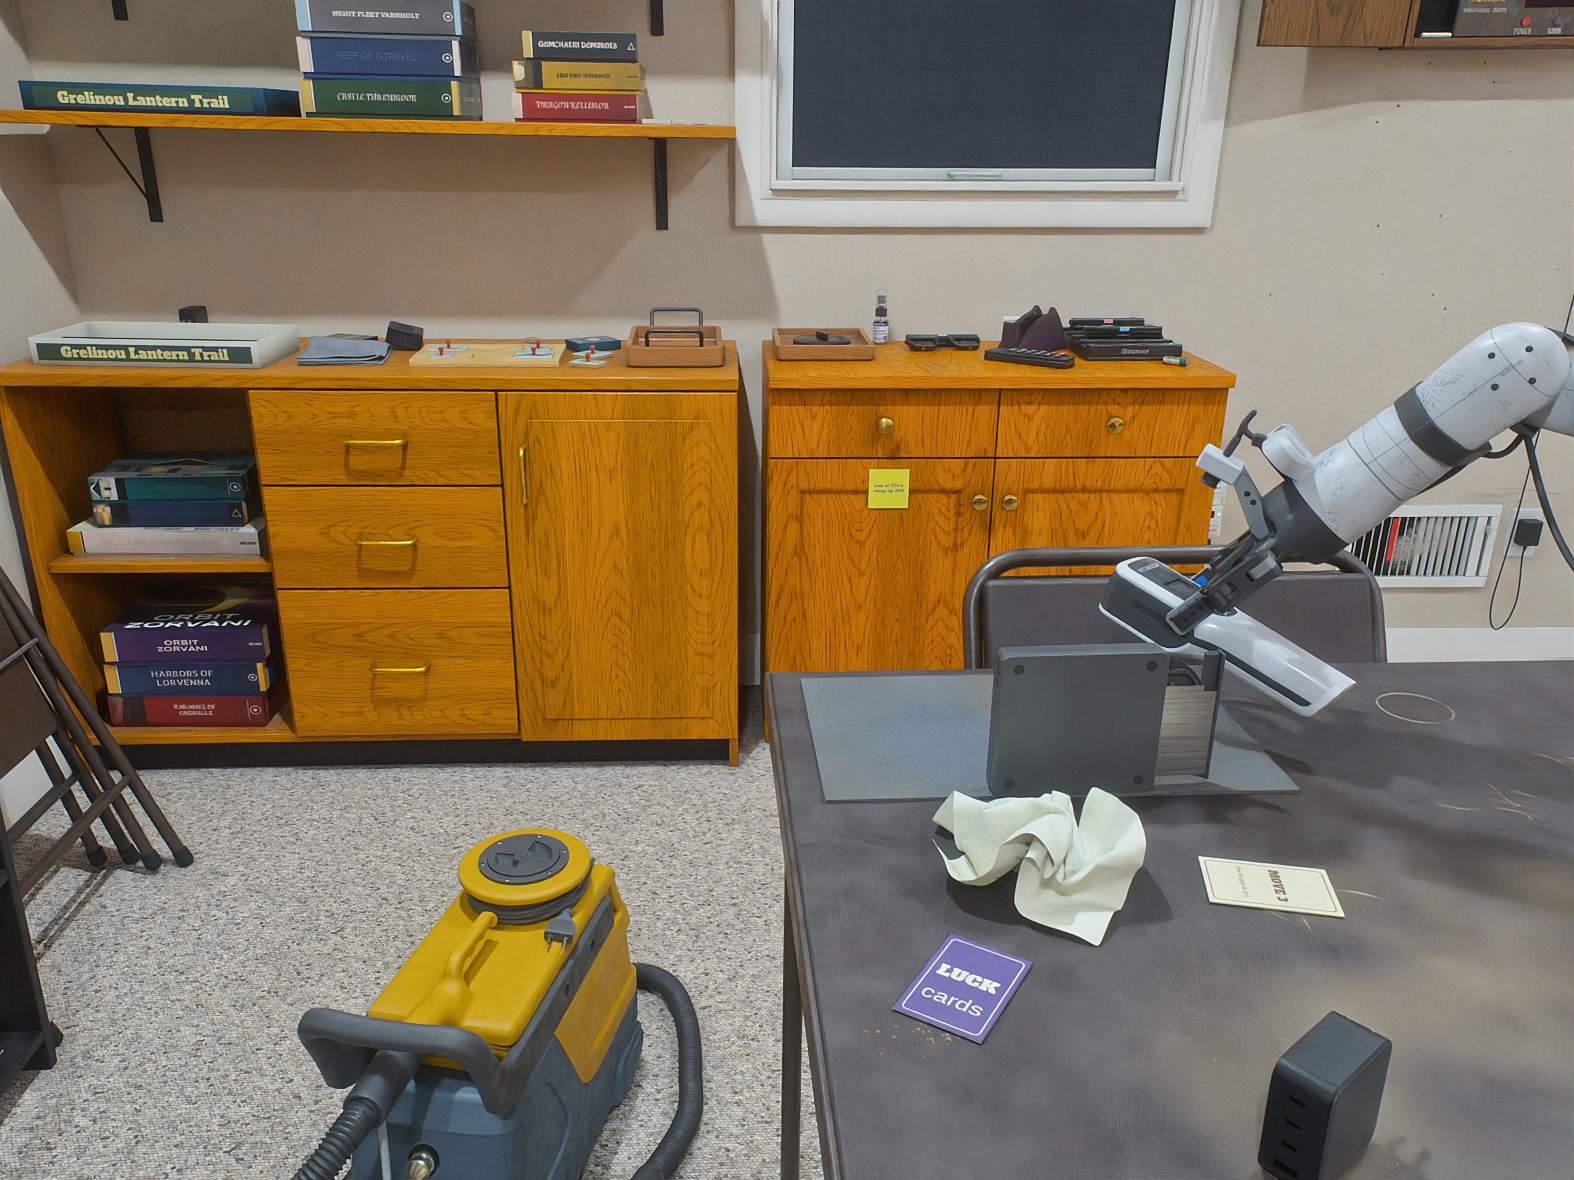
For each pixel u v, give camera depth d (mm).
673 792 2442
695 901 2100
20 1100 1678
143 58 2420
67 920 2046
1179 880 907
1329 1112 616
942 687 1207
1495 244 2654
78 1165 1575
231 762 2520
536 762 2552
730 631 2414
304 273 2568
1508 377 942
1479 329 2715
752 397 2696
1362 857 940
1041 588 1349
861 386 2279
